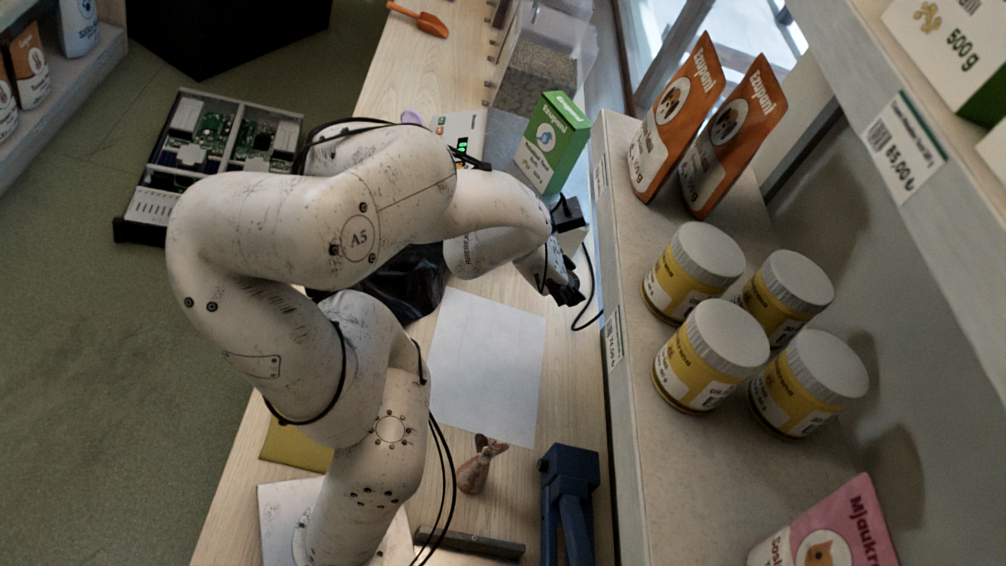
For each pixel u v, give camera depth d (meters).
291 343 0.550
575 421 1.206
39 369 1.737
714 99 0.718
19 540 1.484
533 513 1.061
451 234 0.722
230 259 0.522
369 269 0.524
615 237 0.766
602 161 0.879
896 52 0.416
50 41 2.358
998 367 0.286
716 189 0.807
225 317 0.534
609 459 1.246
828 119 0.847
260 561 0.883
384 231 0.525
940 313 0.641
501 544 0.979
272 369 0.550
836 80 0.447
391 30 1.864
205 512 1.650
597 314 1.293
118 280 1.980
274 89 2.797
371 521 0.750
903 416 0.650
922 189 0.351
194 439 1.756
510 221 0.750
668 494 0.560
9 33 2.058
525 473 1.103
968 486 0.569
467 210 0.721
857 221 0.783
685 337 0.596
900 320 0.685
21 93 2.069
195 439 1.757
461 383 1.175
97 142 2.291
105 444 1.674
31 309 1.833
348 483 0.679
